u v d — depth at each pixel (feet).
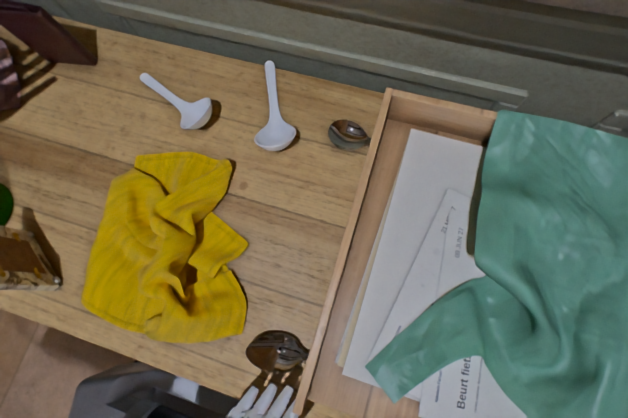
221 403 2.981
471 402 1.190
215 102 1.823
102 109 1.873
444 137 1.403
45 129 1.877
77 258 1.708
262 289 1.601
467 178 1.361
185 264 1.640
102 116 1.864
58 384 4.174
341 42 1.647
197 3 1.695
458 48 1.460
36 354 4.272
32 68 1.966
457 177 1.365
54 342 4.284
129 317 1.612
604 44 1.179
